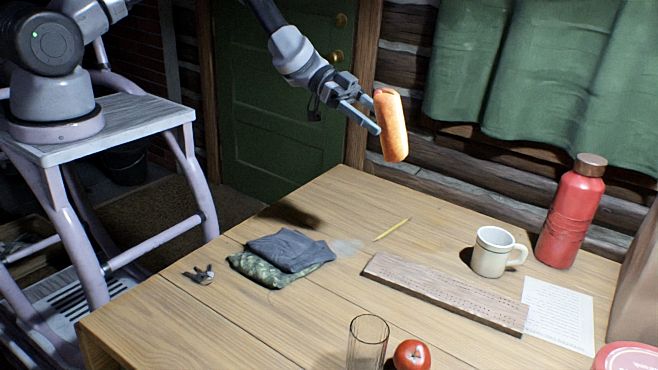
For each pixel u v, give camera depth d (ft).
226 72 7.907
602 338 2.862
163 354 2.539
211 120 8.565
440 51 5.152
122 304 2.853
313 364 2.545
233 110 8.179
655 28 3.931
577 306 3.108
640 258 2.832
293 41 3.015
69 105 2.911
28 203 8.154
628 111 4.330
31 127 2.847
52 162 2.834
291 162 7.877
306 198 4.163
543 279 3.345
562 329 2.906
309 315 2.873
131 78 9.091
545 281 3.326
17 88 2.884
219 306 2.892
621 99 4.257
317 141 7.295
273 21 3.128
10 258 4.872
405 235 3.736
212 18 7.568
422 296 3.042
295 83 3.092
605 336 2.873
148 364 2.474
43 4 7.993
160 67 8.408
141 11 8.102
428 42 5.737
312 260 3.255
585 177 3.141
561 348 2.767
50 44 2.737
